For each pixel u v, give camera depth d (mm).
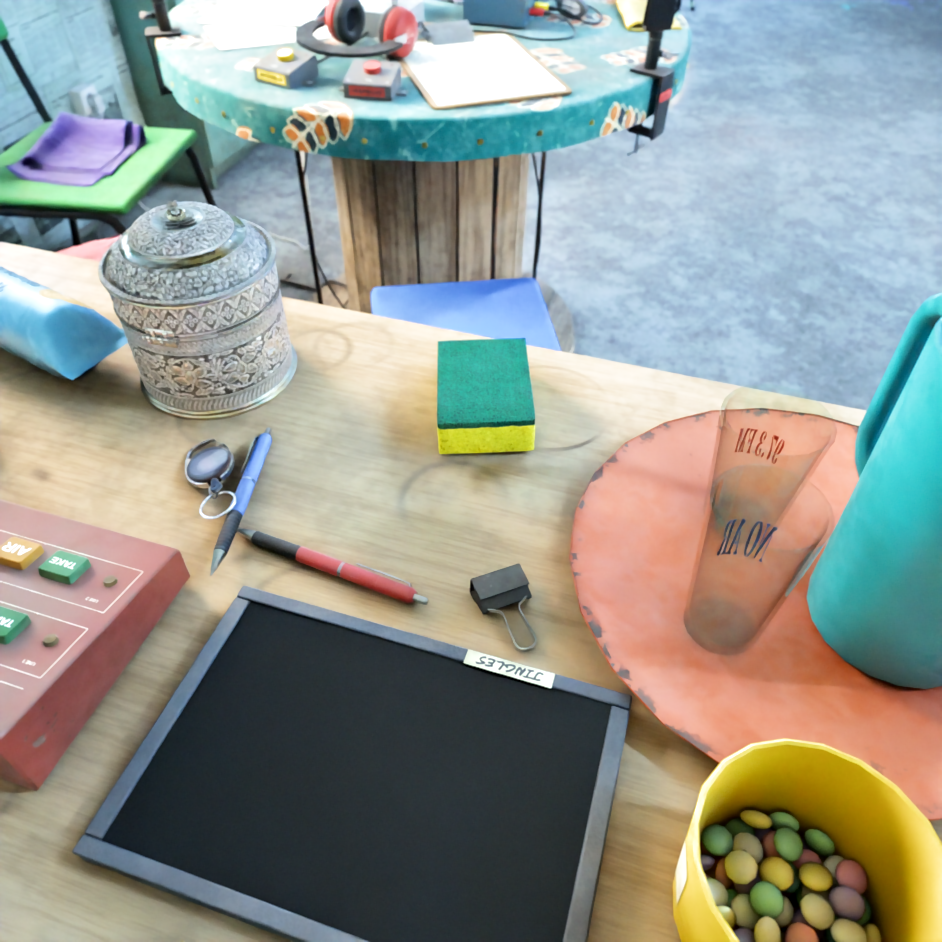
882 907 331
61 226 2263
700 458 546
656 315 2090
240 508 503
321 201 2536
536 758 390
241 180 2638
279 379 602
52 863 363
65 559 434
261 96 1178
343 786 380
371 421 583
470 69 1254
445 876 351
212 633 439
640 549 490
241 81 1222
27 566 435
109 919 347
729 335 2028
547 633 454
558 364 634
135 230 525
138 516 515
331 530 508
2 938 341
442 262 1614
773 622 457
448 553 495
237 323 541
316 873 352
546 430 578
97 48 2241
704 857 352
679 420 563
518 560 491
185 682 417
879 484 375
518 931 336
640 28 1420
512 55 1301
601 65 1287
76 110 2214
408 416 588
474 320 1285
